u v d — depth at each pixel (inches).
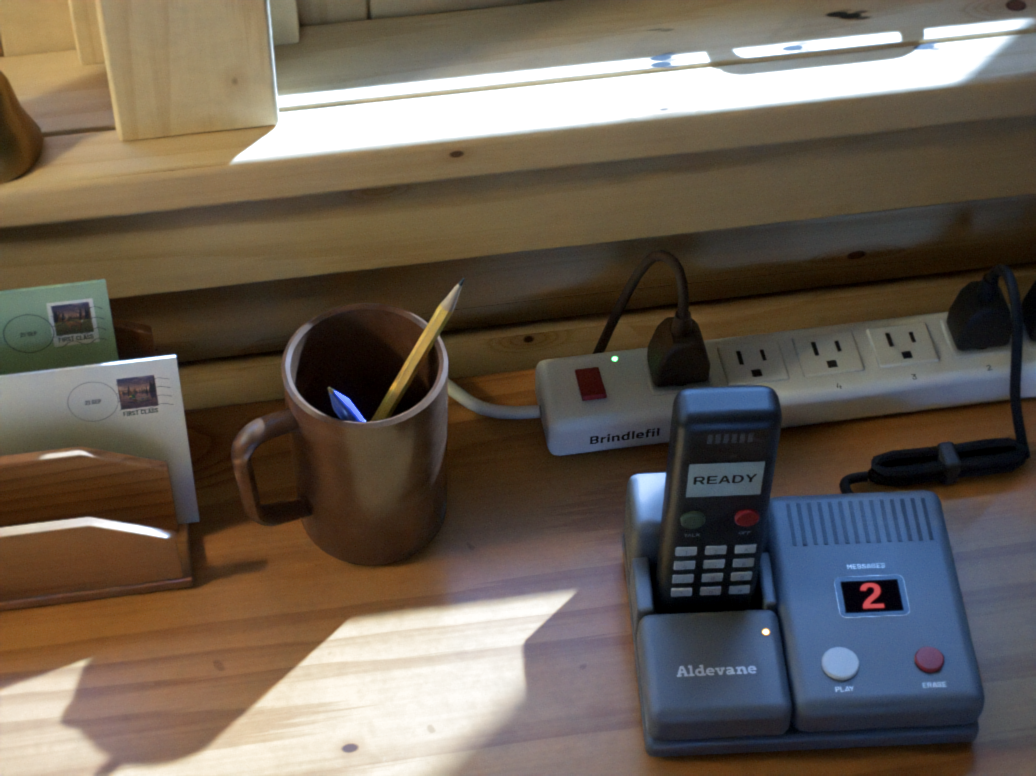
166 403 44.70
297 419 43.56
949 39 46.20
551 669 44.83
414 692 44.45
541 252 49.12
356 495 44.40
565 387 47.88
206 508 47.22
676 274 46.15
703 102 44.83
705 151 45.48
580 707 44.28
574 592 46.00
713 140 45.23
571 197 46.80
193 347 50.21
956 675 42.99
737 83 45.19
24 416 44.33
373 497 44.46
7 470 44.03
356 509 44.76
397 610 45.67
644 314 52.60
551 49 45.75
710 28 46.22
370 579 46.14
